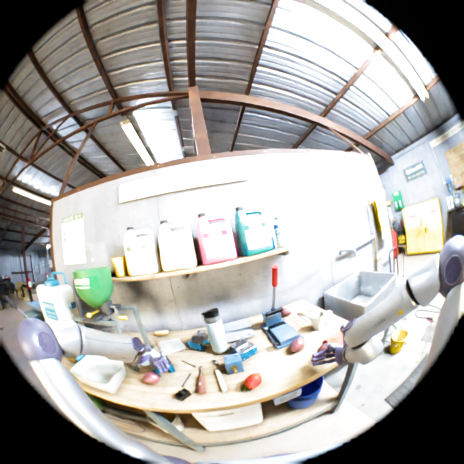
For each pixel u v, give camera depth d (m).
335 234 1.116
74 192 0.936
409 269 1.370
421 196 1.500
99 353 0.171
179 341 0.710
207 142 1.135
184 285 0.935
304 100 1.776
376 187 1.311
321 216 1.127
